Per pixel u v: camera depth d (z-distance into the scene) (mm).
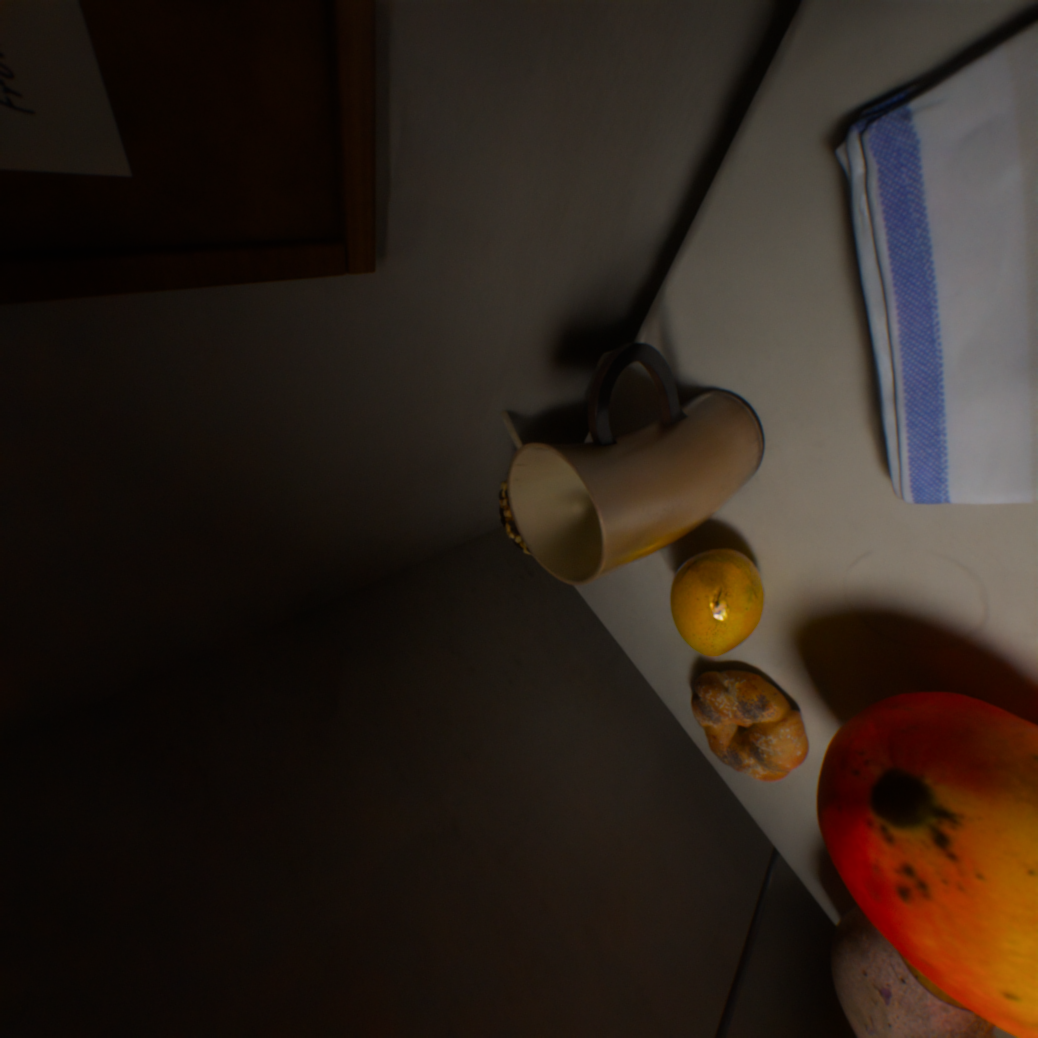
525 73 227
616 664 553
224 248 200
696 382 305
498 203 271
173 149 171
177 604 376
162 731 411
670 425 267
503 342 362
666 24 248
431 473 441
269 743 425
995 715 203
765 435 281
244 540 364
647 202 337
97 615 336
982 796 178
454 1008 354
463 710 481
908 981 270
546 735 487
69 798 371
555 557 271
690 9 250
